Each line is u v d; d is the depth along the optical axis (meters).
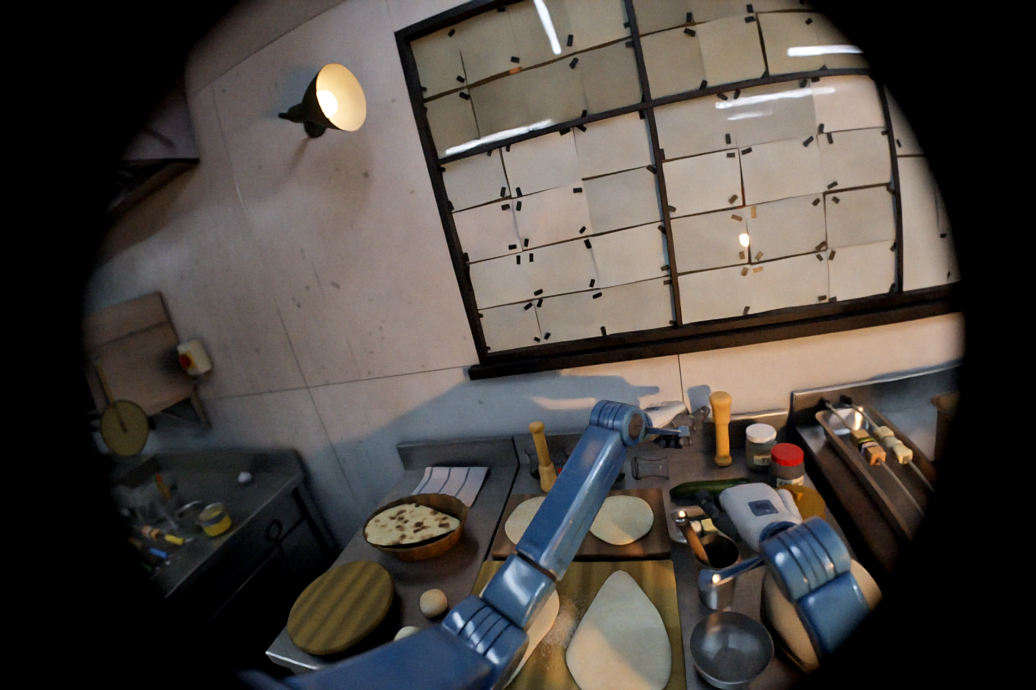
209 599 1.064
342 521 1.586
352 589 0.821
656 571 0.739
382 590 0.806
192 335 1.446
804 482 0.872
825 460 0.853
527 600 0.527
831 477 0.803
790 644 0.506
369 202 1.099
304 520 1.517
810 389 0.993
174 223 1.290
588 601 0.711
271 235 1.209
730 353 1.014
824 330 0.904
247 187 1.172
